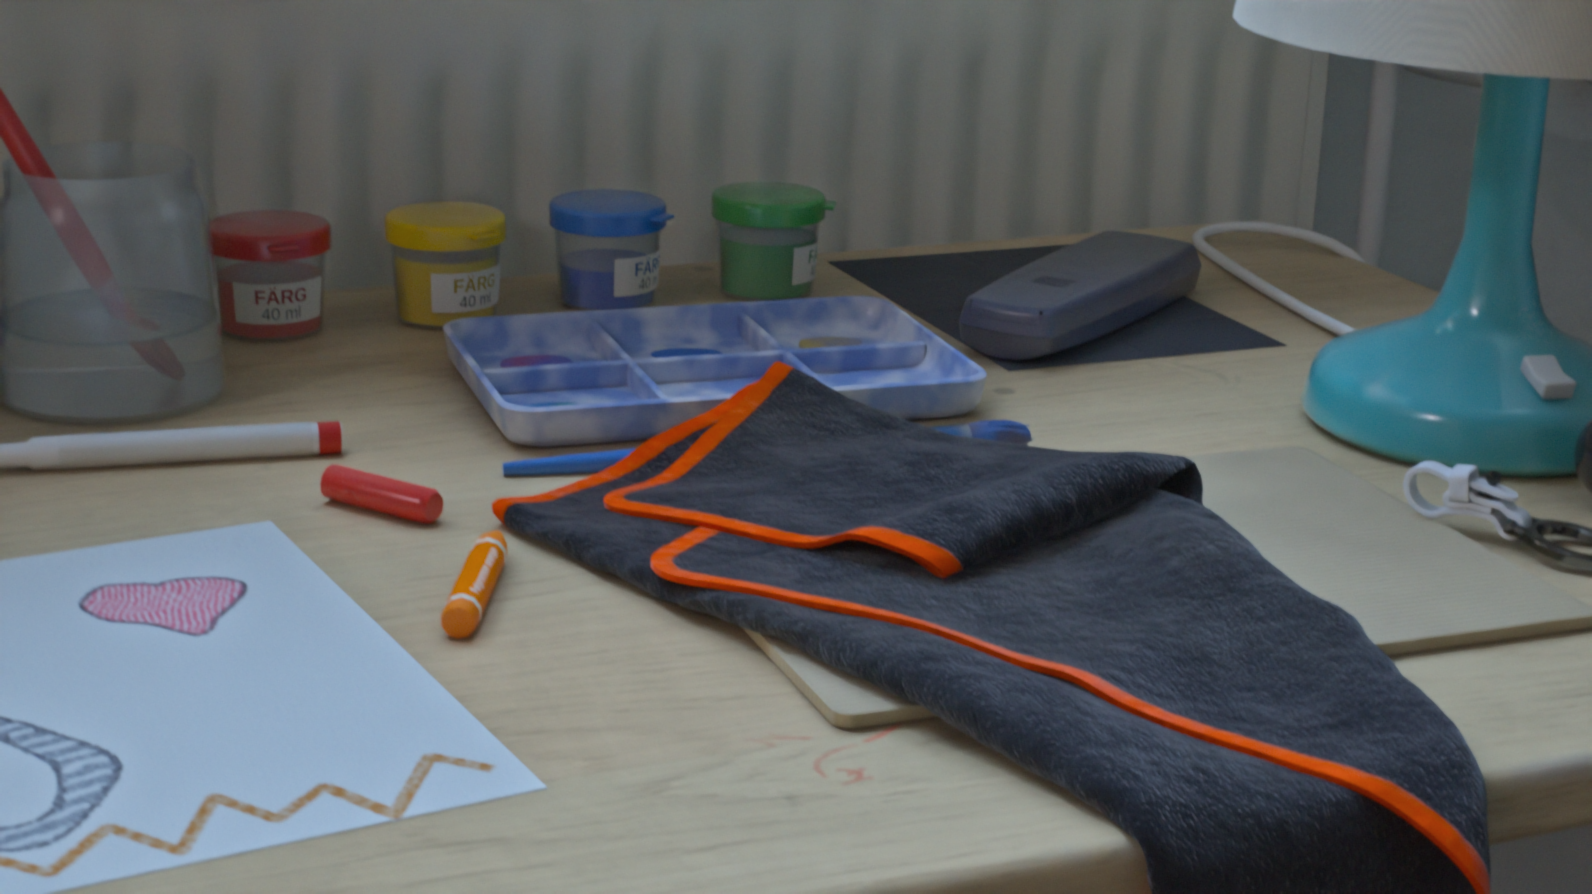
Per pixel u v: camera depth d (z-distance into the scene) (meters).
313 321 0.989
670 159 1.136
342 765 0.626
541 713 0.660
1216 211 1.264
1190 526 0.753
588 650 0.700
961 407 0.910
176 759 0.626
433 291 0.996
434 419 0.894
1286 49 1.252
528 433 0.860
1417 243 1.395
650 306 1.048
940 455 0.816
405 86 1.073
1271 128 1.265
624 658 0.696
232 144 1.055
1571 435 0.865
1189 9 1.219
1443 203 1.394
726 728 0.654
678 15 1.114
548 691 0.673
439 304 0.998
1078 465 0.782
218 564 0.753
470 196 1.101
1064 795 0.623
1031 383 0.959
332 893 0.564
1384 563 0.773
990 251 1.157
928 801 0.618
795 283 1.058
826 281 1.097
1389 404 0.879
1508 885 0.714
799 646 0.688
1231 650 0.693
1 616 0.710
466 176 1.098
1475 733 0.666
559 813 0.605
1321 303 1.087
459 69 1.083
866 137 1.173
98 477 0.825
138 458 0.834
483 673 0.683
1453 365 0.885
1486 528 0.819
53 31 1.009
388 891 0.566
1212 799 0.615
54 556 0.755
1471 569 0.770
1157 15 1.213
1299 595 0.714
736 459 0.837
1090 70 1.213
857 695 0.666
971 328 0.987
